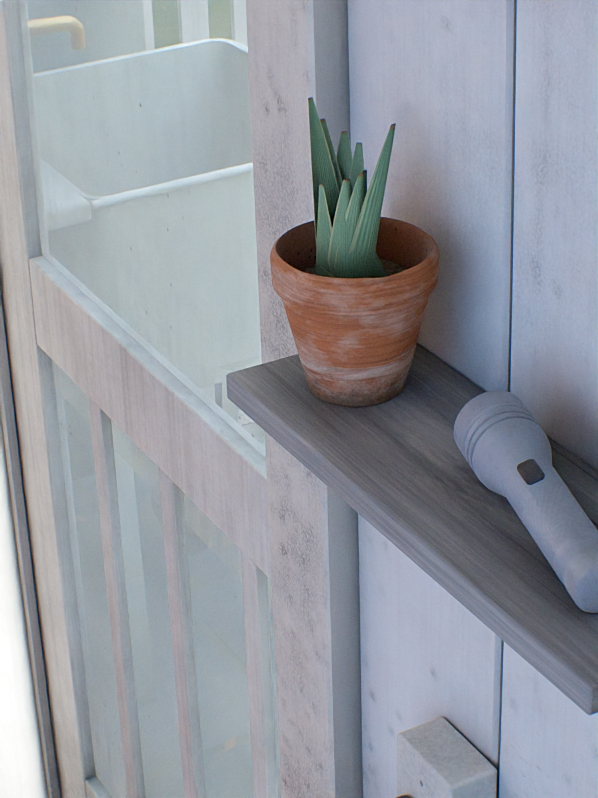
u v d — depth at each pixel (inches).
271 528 57.22
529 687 47.68
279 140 50.26
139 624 87.26
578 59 39.23
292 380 46.68
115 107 74.11
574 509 38.68
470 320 45.82
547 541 38.37
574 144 40.14
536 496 39.23
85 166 78.66
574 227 40.93
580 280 41.24
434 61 44.28
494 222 43.75
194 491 74.93
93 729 98.35
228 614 76.90
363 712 57.07
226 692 79.39
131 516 84.43
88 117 76.97
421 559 40.27
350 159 44.54
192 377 73.95
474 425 41.46
